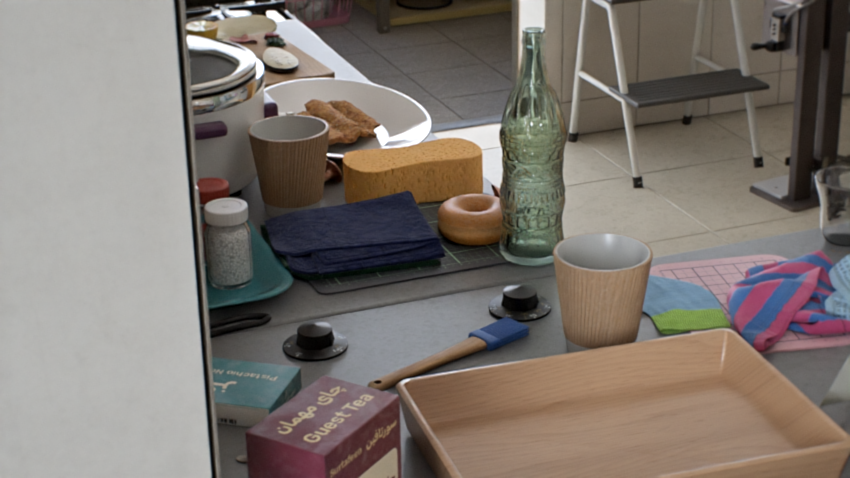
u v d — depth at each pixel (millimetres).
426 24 6241
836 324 1770
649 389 1670
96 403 1123
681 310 1831
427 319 1842
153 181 1080
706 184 4670
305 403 1337
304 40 2865
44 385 1104
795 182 4488
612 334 1721
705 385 1675
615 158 4876
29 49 1020
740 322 1776
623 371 1667
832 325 1769
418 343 1788
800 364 1726
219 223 1883
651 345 1670
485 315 1848
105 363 1115
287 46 2770
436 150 2174
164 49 1051
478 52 5893
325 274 1933
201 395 1150
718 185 4661
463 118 5234
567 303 1725
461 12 6297
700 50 5119
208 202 1910
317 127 2139
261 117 2180
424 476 1536
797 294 1820
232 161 2134
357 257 1943
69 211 1067
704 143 4980
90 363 1111
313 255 1951
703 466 1531
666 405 1639
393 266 1953
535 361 1638
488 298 1889
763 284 1823
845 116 5181
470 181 2152
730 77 4755
